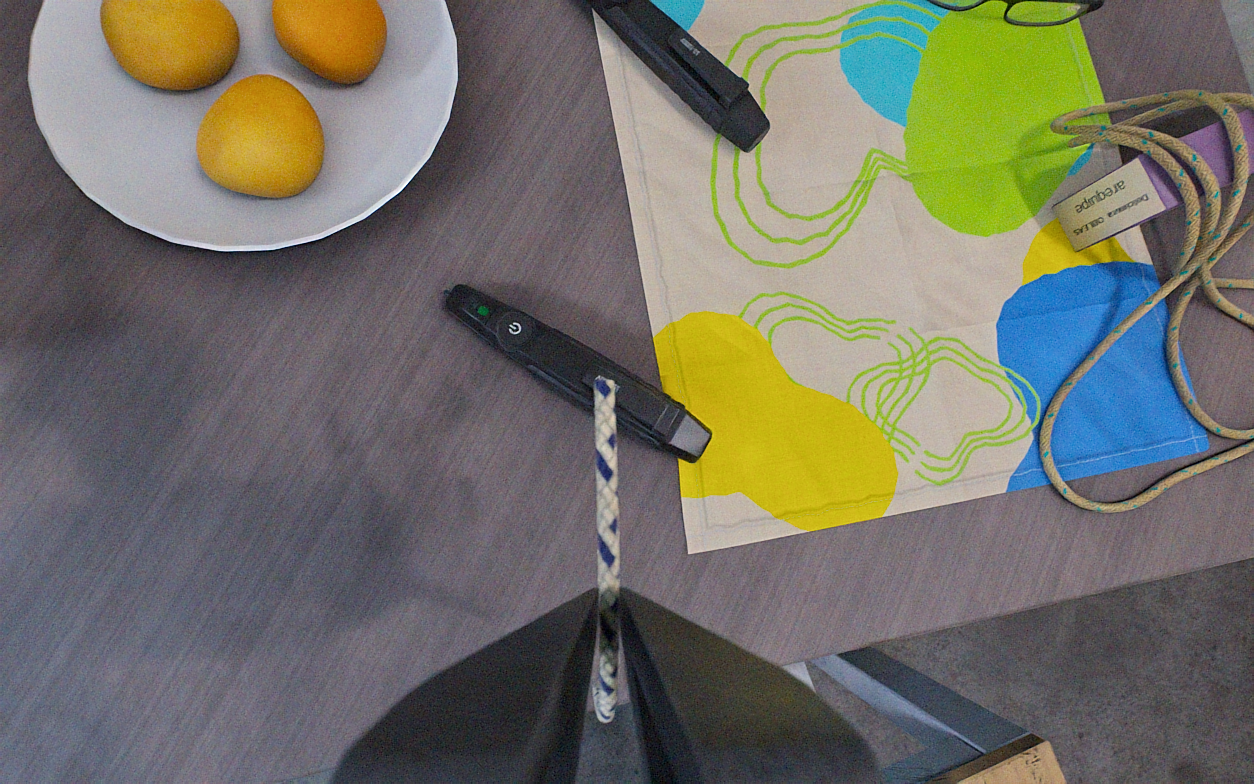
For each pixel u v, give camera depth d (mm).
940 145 368
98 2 318
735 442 329
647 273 338
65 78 309
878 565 328
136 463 298
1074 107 381
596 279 335
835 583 324
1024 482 342
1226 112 316
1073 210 354
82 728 280
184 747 283
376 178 321
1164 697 1102
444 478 312
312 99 330
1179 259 332
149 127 318
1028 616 1099
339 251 323
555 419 322
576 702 112
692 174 349
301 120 300
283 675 291
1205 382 363
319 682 293
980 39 381
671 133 351
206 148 290
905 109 369
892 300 350
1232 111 315
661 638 102
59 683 282
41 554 289
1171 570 344
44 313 304
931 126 369
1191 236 317
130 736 281
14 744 276
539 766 74
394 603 301
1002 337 354
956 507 337
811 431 334
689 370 332
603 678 134
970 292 356
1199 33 400
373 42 311
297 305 317
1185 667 1114
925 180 363
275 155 292
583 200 341
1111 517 345
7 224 308
